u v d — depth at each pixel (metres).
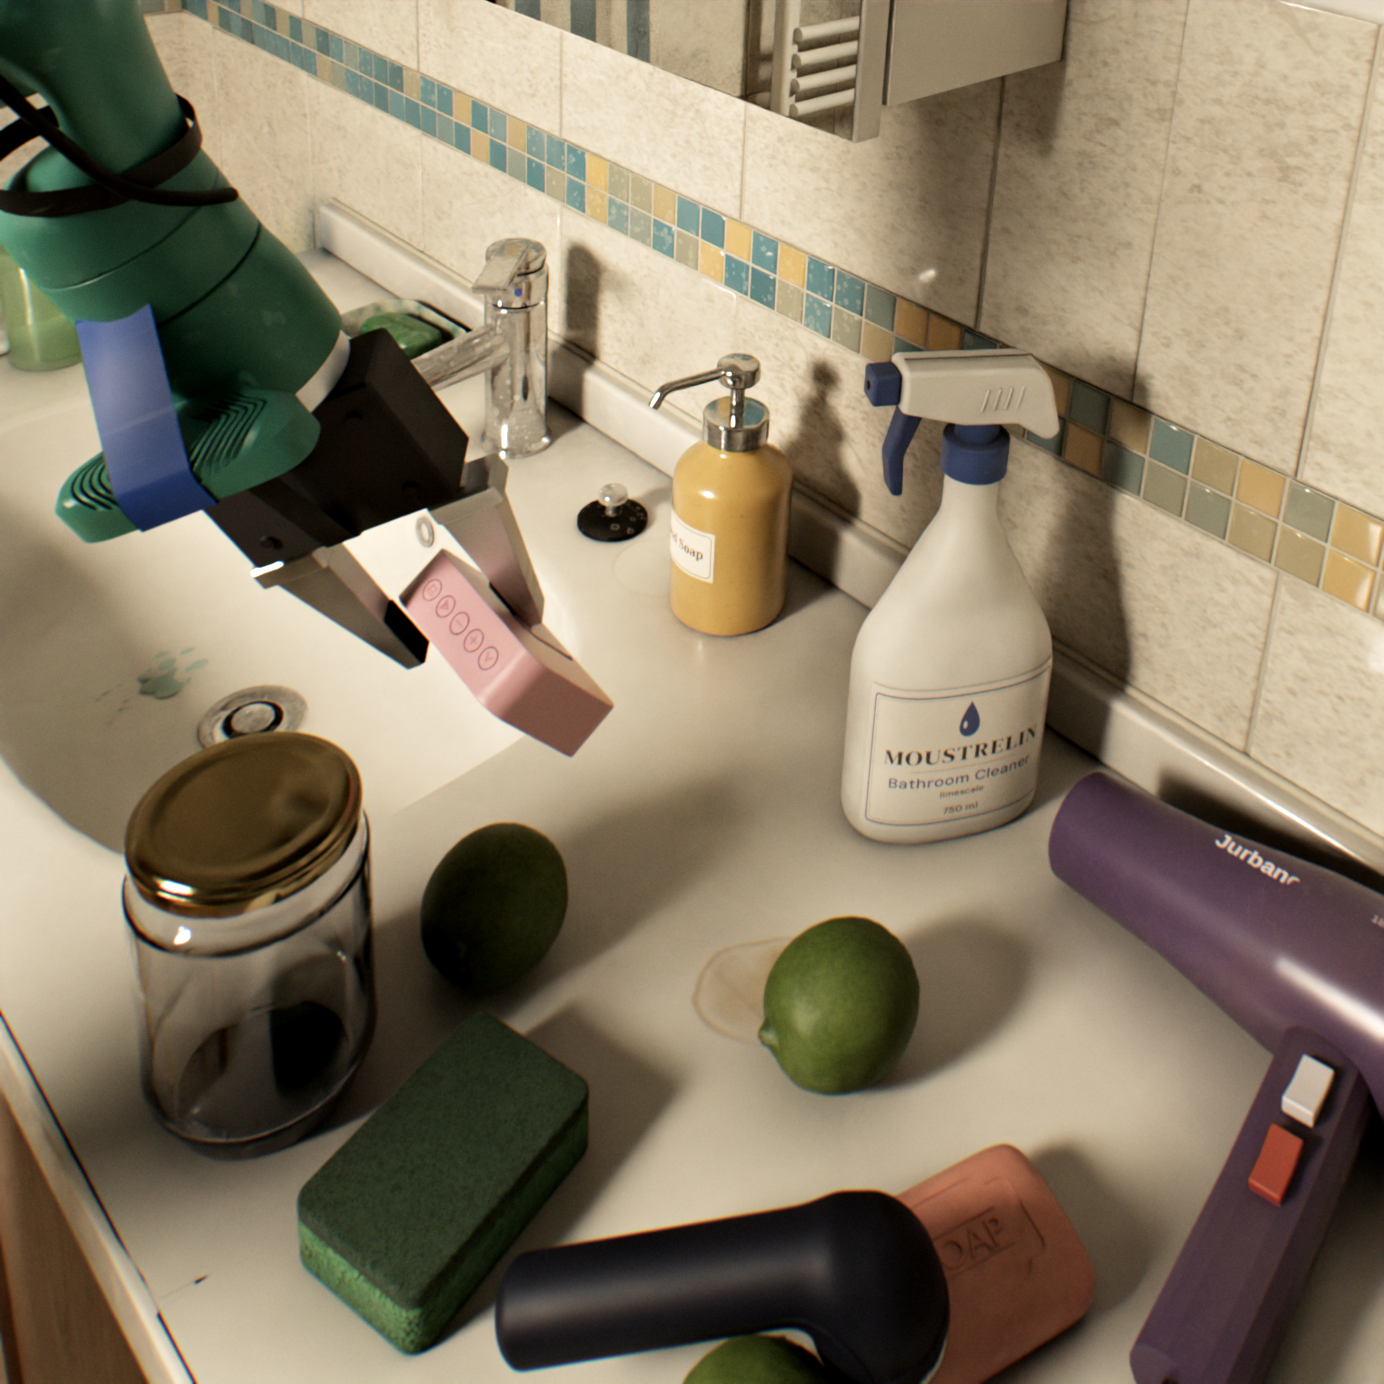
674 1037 0.626
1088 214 0.757
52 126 0.446
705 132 0.963
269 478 0.482
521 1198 0.539
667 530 0.976
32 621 1.023
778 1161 0.578
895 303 0.869
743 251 0.957
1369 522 0.677
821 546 0.931
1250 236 0.693
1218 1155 0.594
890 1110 0.602
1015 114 0.779
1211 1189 0.581
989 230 0.809
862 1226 0.476
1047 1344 0.523
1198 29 0.693
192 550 1.111
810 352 0.929
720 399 0.882
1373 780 0.700
